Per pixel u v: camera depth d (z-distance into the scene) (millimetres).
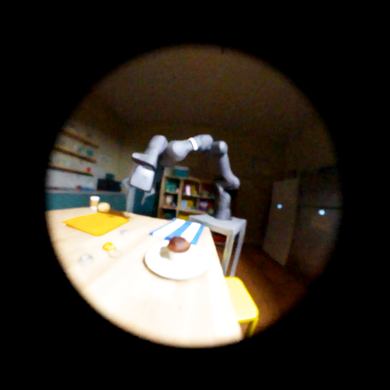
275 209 2017
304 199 1312
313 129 1591
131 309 121
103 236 331
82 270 156
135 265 237
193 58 1016
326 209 919
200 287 204
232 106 1893
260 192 2672
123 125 2699
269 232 2081
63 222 297
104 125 2041
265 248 2089
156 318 117
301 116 1522
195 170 2740
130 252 288
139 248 324
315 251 952
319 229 974
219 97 1724
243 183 2685
